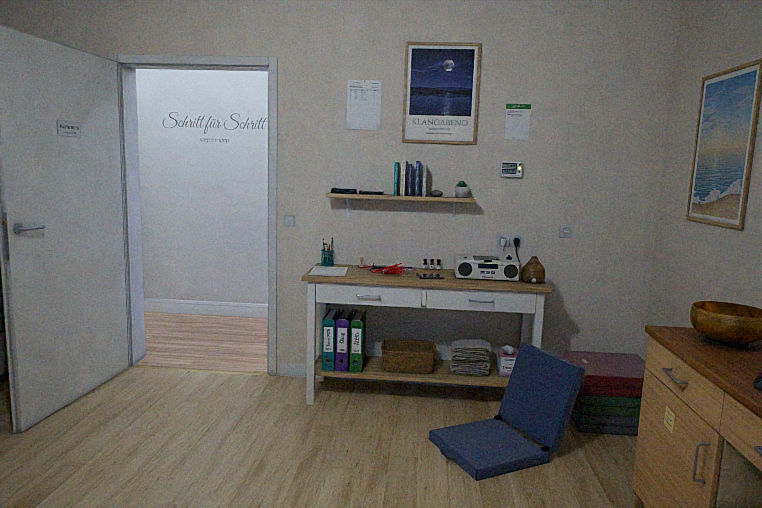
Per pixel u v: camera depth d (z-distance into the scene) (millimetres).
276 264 3672
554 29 3330
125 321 3759
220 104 4950
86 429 2957
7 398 3303
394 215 3574
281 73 3495
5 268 2756
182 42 3515
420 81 3426
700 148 2921
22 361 2863
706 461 1810
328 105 3502
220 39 3493
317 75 3480
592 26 3311
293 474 2591
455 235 3563
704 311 2051
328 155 3550
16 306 2804
